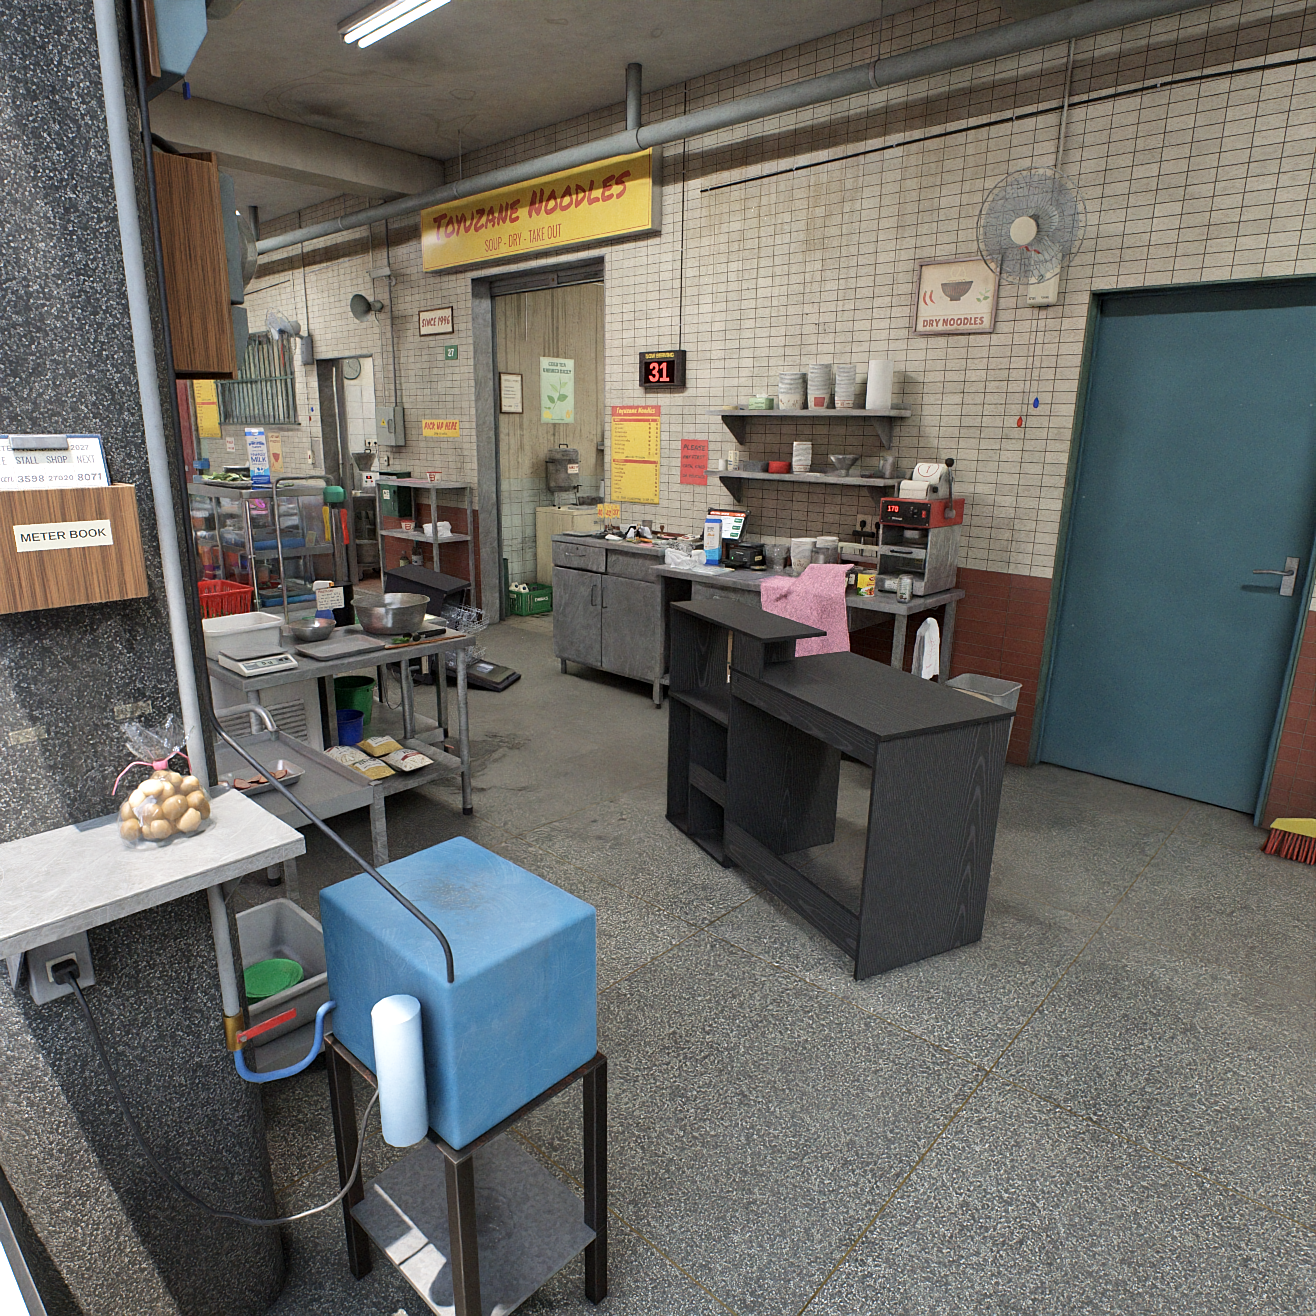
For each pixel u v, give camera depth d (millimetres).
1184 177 3242
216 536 4123
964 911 2608
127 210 1007
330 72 4582
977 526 4038
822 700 2551
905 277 4046
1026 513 3876
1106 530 3765
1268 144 3053
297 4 3828
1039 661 3960
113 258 1052
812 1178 1811
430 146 5808
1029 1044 2220
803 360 4493
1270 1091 2060
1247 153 3099
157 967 1259
